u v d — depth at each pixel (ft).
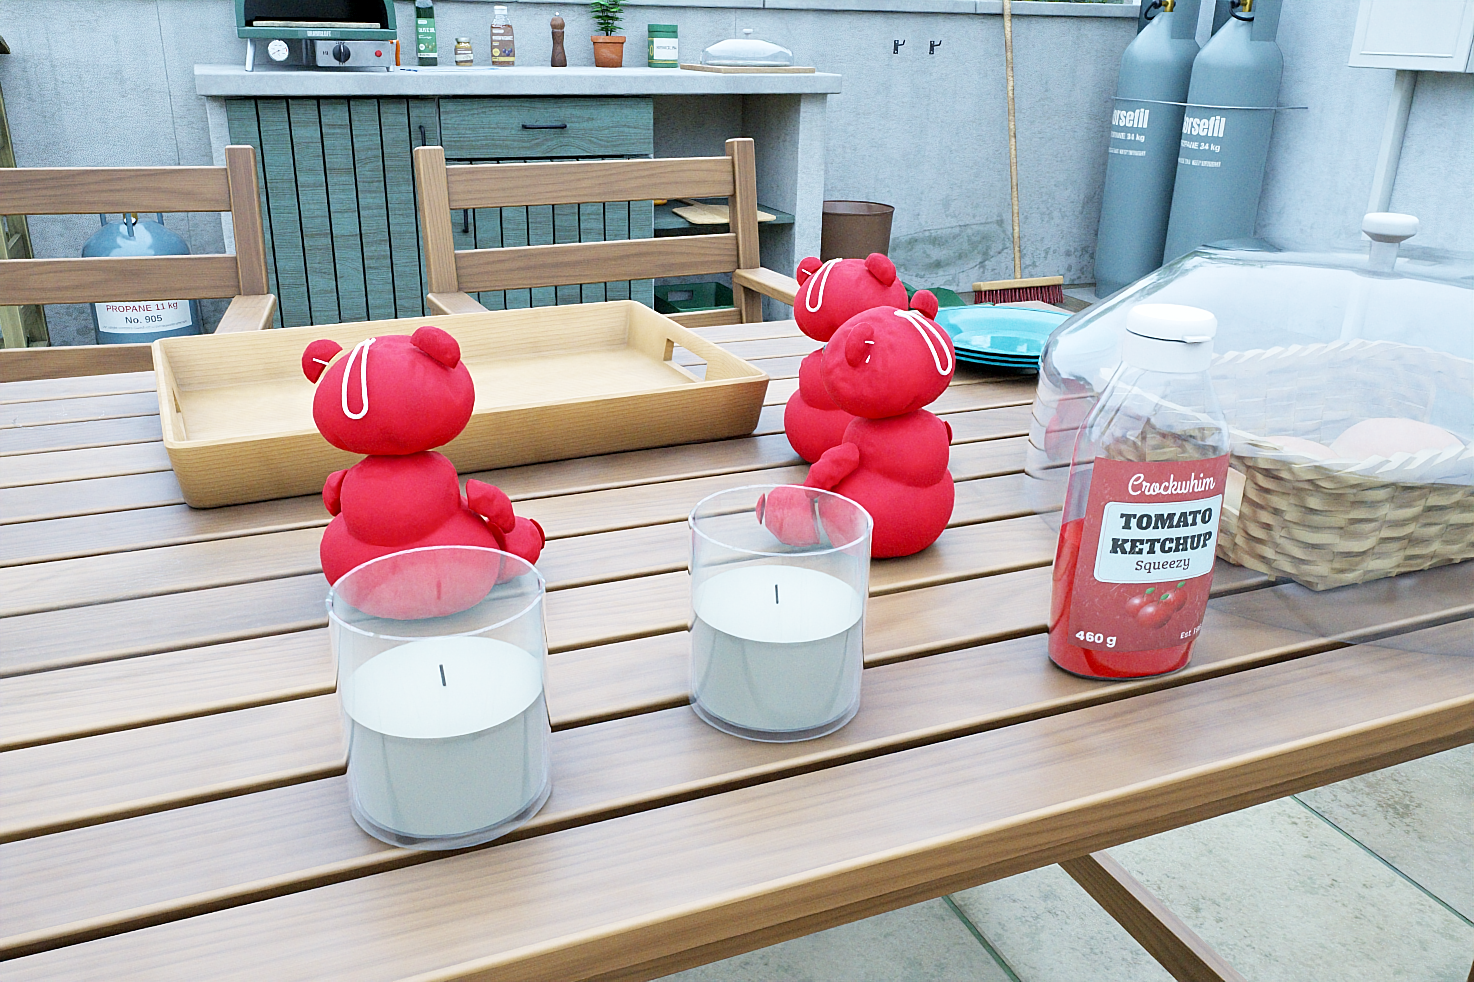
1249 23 13.956
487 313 3.678
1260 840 5.467
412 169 12.237
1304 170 14.411
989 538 2.533
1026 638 2.120
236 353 3.387
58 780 1.676
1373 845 5.449
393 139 11.312
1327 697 1.950
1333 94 13.912
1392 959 4.778
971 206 16.244
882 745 1.810
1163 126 15.257
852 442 2.379
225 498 2.600
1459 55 11.742
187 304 11.897
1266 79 13.930
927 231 16.114
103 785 1.667
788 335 4.169
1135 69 15.208
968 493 2.776
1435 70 11.996
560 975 1.416
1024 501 2.736
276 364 3.438
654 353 3.691
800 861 1.544
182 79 12.143
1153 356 1.807
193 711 1.862
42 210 5.137
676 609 2.200
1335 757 1.869
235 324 4.874
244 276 5.361
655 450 3.014
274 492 2.641
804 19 14.438
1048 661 2.045
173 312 11.756
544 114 11.770
